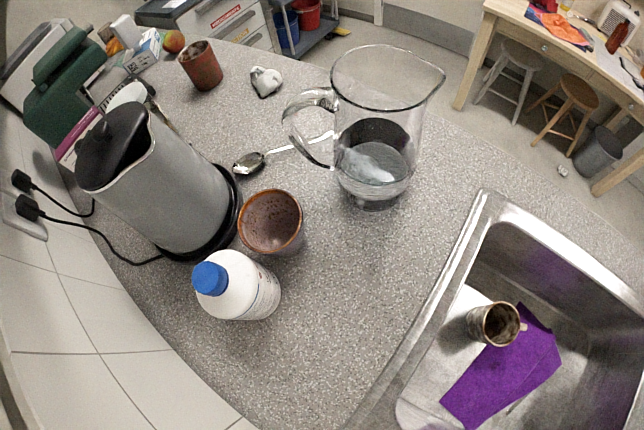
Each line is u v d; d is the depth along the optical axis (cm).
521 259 42.3
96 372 17.9
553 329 44.2
